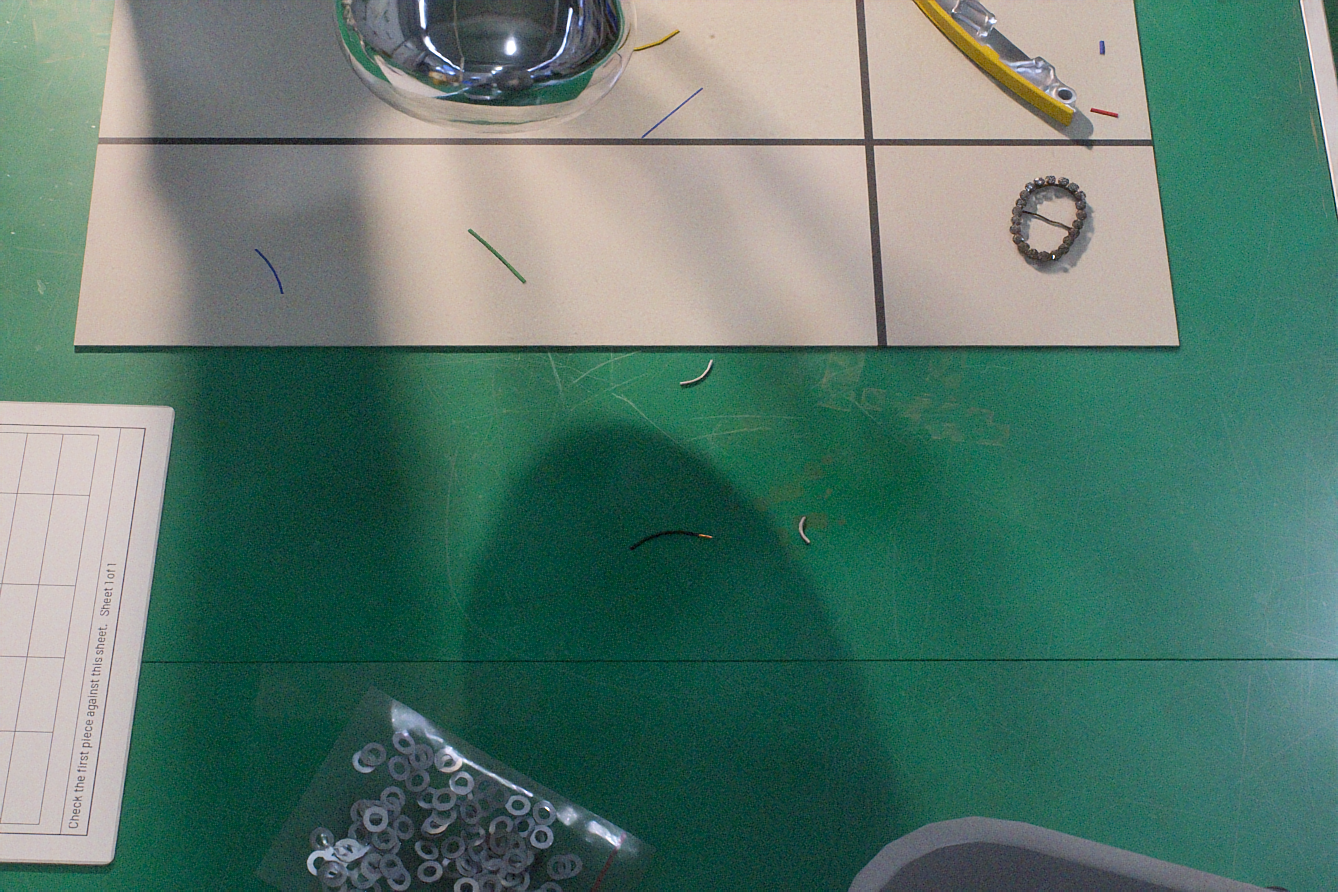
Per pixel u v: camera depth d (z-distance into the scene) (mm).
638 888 1163
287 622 1227
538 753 1195
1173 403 1297
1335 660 1226
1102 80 1397
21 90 1383
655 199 1352
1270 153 1376
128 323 1307
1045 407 1294
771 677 1217
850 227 1345
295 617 1228
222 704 1205
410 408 1287
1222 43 1413
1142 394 1299
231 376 1295
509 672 1215
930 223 1347
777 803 1185
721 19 1413
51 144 1365
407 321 1311
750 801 1185
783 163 1365
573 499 1263
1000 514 1263
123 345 1301
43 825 1171
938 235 1343
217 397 1288
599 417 1287
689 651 1223
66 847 1166
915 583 1243
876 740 1201
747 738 1201
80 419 1278
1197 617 1236
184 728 1198
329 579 1238
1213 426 1290
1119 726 1207
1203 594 1243
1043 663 1223
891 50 1404
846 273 1330
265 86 1385
